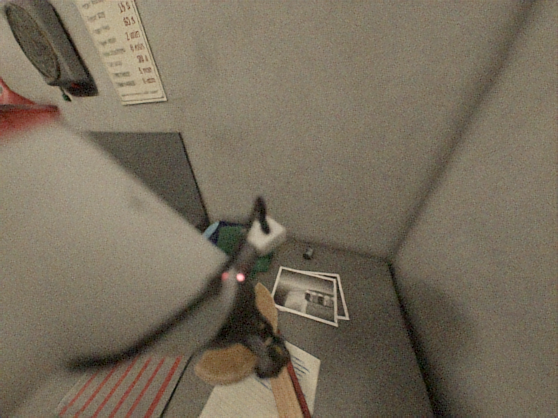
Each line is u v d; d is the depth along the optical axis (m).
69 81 0.567
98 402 0.281
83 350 0.062
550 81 0.198
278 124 0.439
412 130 0.347
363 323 0.377
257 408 0.273
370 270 0.500
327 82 0.356
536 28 0.222
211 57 0.413
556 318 0.163
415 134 0.349
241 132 0.489
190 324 0.092
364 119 0.367
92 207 0.054
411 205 0.425
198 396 0.288
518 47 0.242
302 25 0.324
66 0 0.471
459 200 0.304
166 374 0.309
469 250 0.268
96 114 0.678
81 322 0.055
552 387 0.158
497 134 0.252
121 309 0.063
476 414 0.219
